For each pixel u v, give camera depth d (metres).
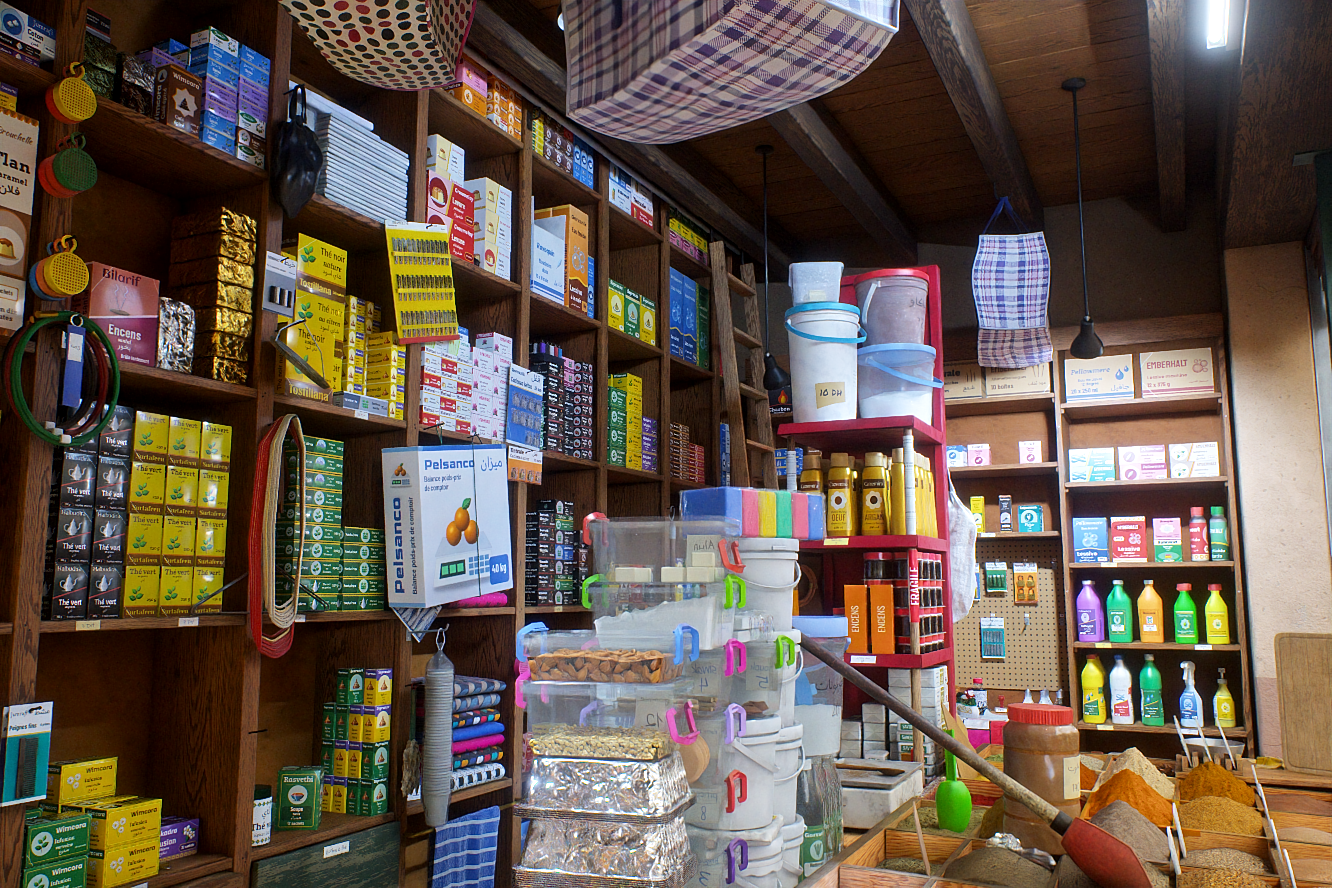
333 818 2.738
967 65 3.308
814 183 4.803
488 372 3.349
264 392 2.503
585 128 3.747
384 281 3.082
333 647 2.997
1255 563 4.121
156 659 2.541
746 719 1.886
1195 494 4.682
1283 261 4.207
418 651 3.420
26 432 1.991
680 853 1.544
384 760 2.819
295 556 2.576
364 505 3.012
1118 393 4.592
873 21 1.891
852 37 1.914
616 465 4.074
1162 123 3.717
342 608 2.707
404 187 3.046
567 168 3.873
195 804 2.432
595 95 2.186
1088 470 4.647
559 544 3.739
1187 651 4.620
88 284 2.135
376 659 2.928
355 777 2.800
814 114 3.876
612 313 4.117
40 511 1.995
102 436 2.133
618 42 2.121
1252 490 4.155
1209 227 4.797
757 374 5.036
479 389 3.300
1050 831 2.089
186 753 2.463
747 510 2.049
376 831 2.723
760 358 5.039
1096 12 3.381
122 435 2.173
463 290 3.509
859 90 3.908
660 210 4.608
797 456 5.193
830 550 3.251
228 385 2.413
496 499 3.046
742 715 1.764
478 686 3.192
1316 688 2.945
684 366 4.720
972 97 3.516
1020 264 3.916
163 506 2.256
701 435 4.990
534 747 1.550
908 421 3.028
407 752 2.829
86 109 2.106
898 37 3.531
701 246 4.950
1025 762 2.122
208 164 2.463
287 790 2.608
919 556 3.046
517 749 3.345
